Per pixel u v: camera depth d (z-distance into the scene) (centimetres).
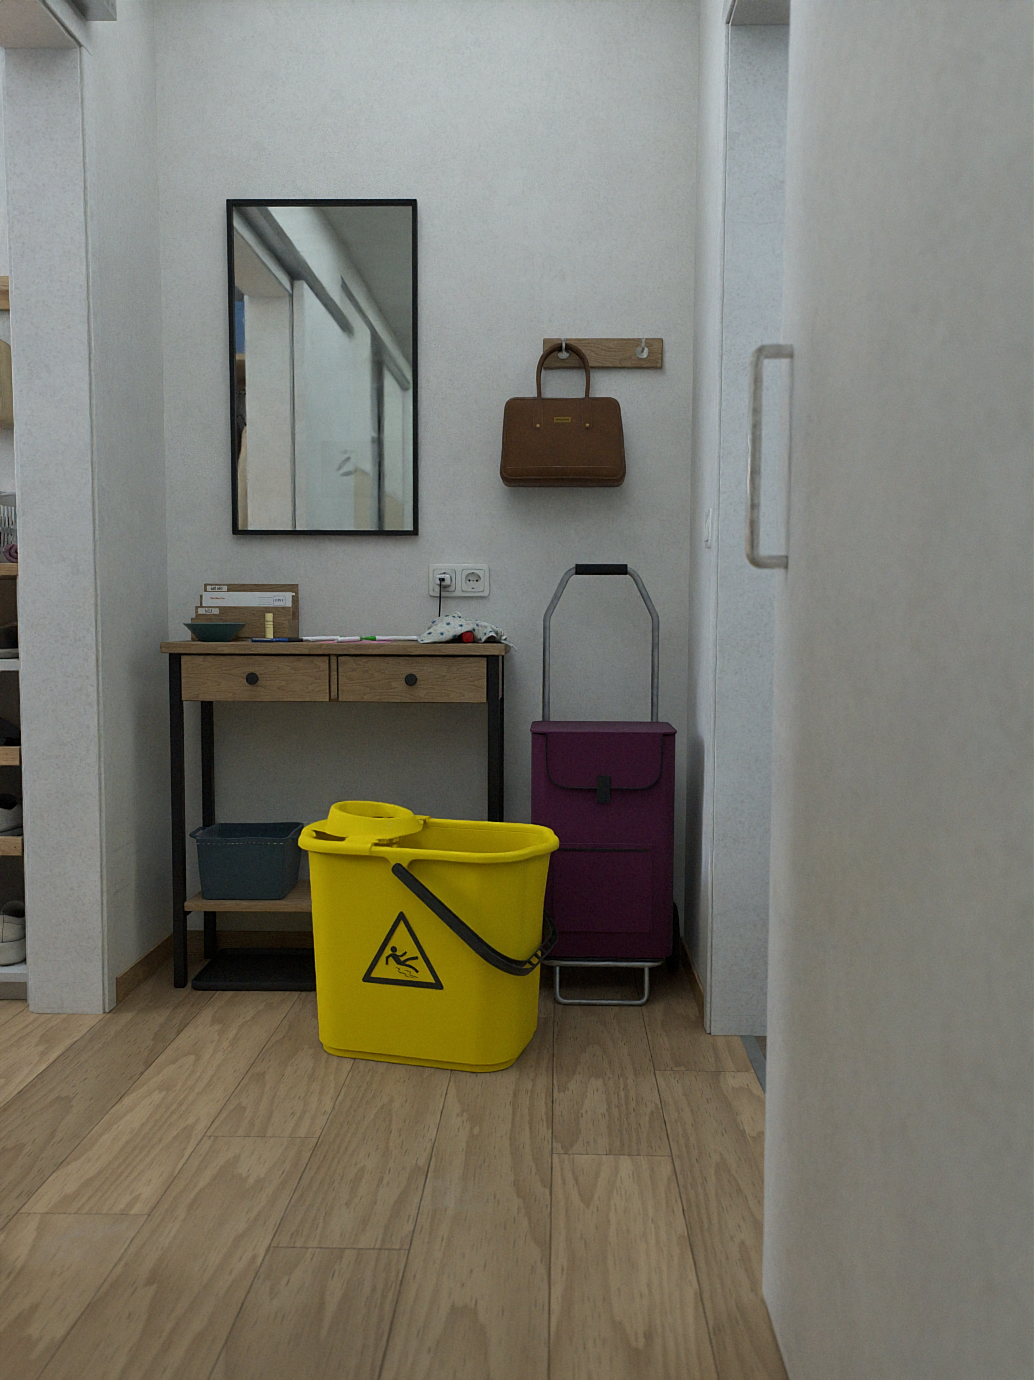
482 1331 138.5
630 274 275.3
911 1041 84.9
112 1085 209.5
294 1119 195.5
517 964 212.7
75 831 243.5
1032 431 64.0
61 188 233.8
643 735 247.1
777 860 136.6
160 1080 211.7
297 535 282.3
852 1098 101.7
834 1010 108.3
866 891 97.3
